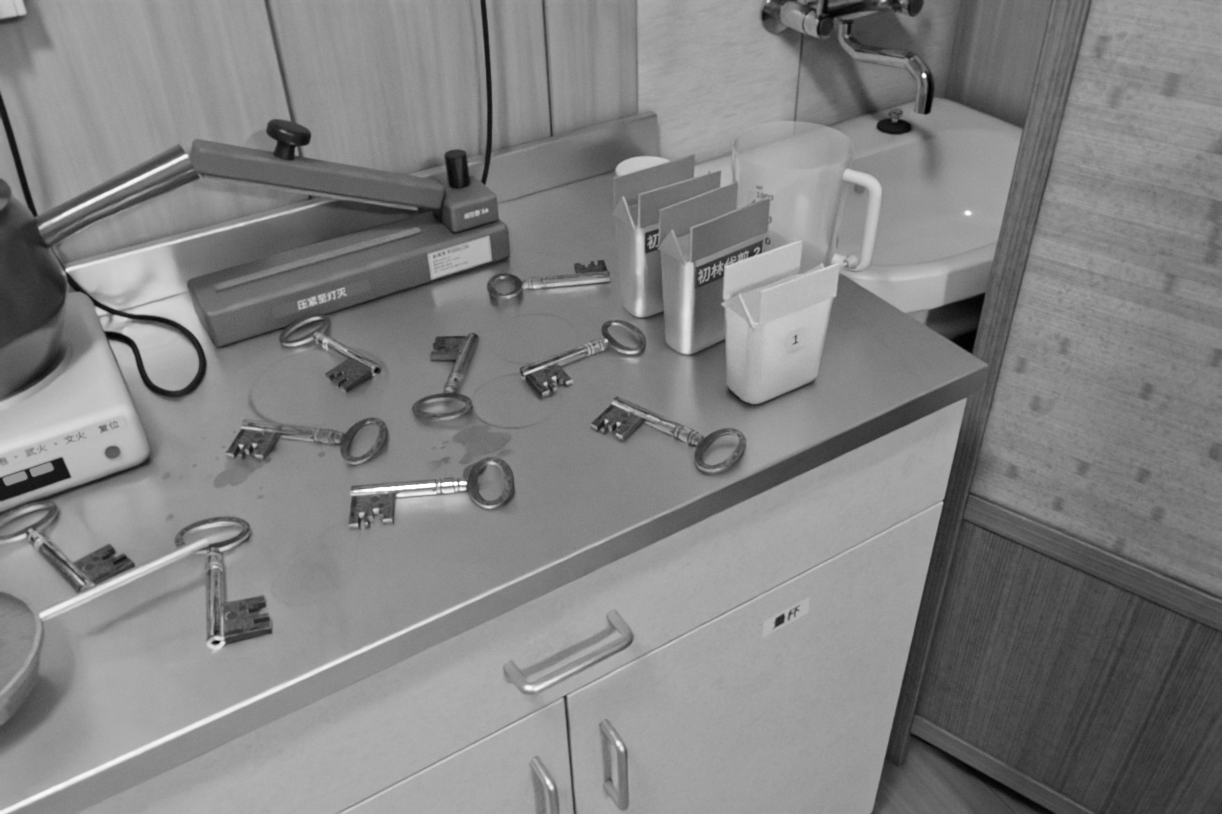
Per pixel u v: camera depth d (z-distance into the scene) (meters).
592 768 0.962
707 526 0.863
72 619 0.724
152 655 0.697
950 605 1.345
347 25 1.045
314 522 0.797
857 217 1.437
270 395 0.931
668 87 1.292
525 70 1.177
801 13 1.270
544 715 0.877
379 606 0.727
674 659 0.942
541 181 1.244
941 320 1.218
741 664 1.012
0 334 0.778
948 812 1.508
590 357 0.968
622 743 0.911
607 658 0.884
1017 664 1.322
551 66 1.192
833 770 1.267
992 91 1.496
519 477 0.834
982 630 1.331
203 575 0.755
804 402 0.905
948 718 1.455
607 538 0.778
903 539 1.059
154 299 1.064
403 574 0.751
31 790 0.617
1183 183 0.917
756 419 0.888
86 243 1.017
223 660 0.692
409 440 0.875
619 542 0.786
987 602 1.302
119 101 0.968
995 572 1.270
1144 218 0.953
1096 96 0.927
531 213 1.206
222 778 0.709
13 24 0.892
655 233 0.961
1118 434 1.076
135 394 0.936
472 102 1.162
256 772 0.724
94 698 0.670
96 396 0.830
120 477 0.845
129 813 0.680
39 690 0.676
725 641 0.974
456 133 1.171
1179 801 1.266
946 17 1.491
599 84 1.239
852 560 1.025
